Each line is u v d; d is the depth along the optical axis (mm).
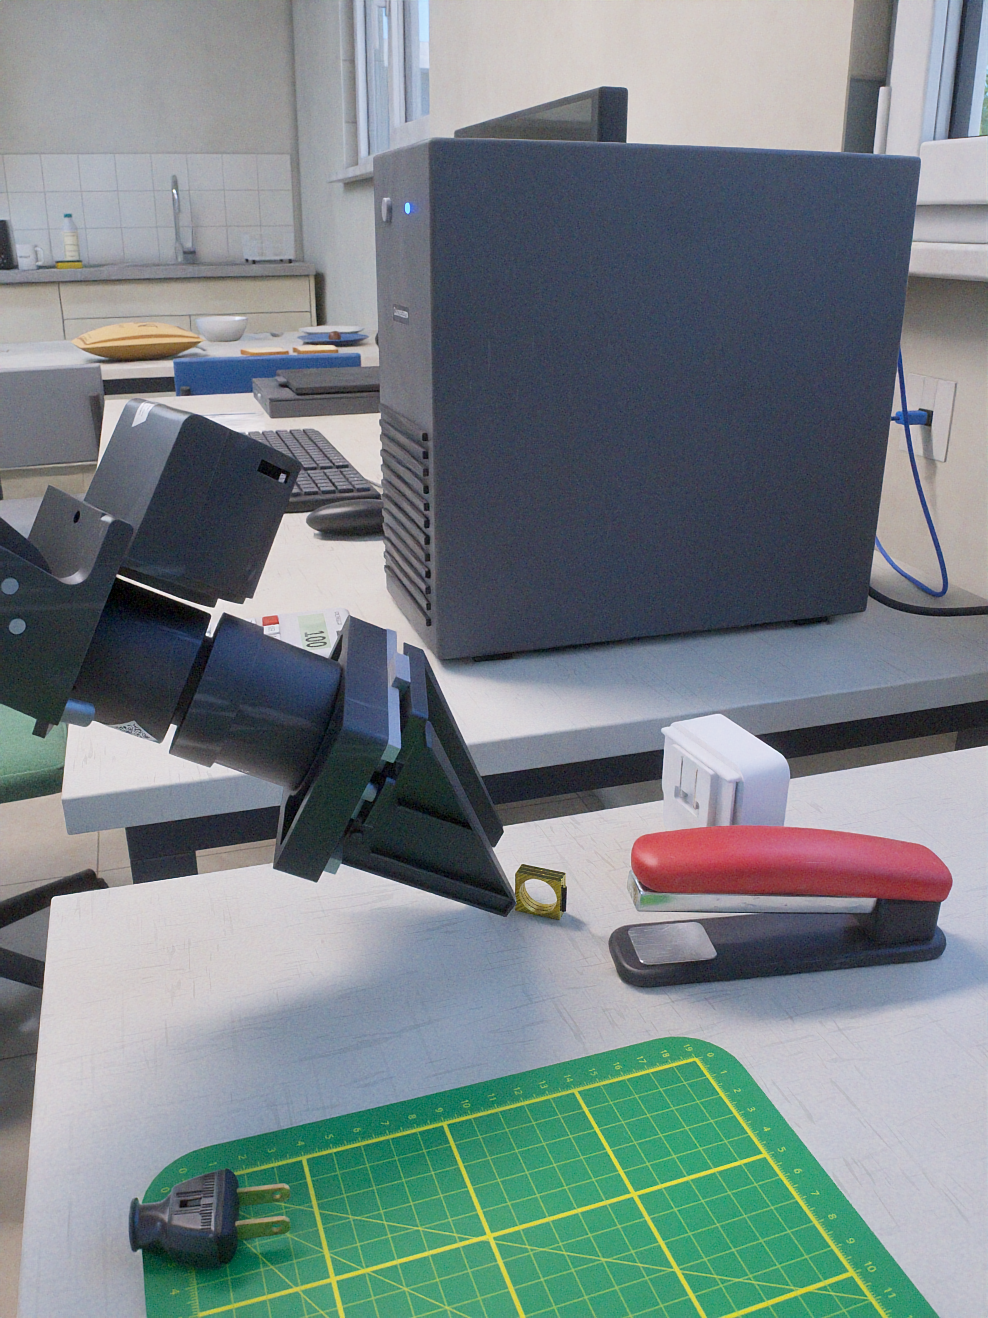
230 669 411
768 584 833
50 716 372
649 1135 373
